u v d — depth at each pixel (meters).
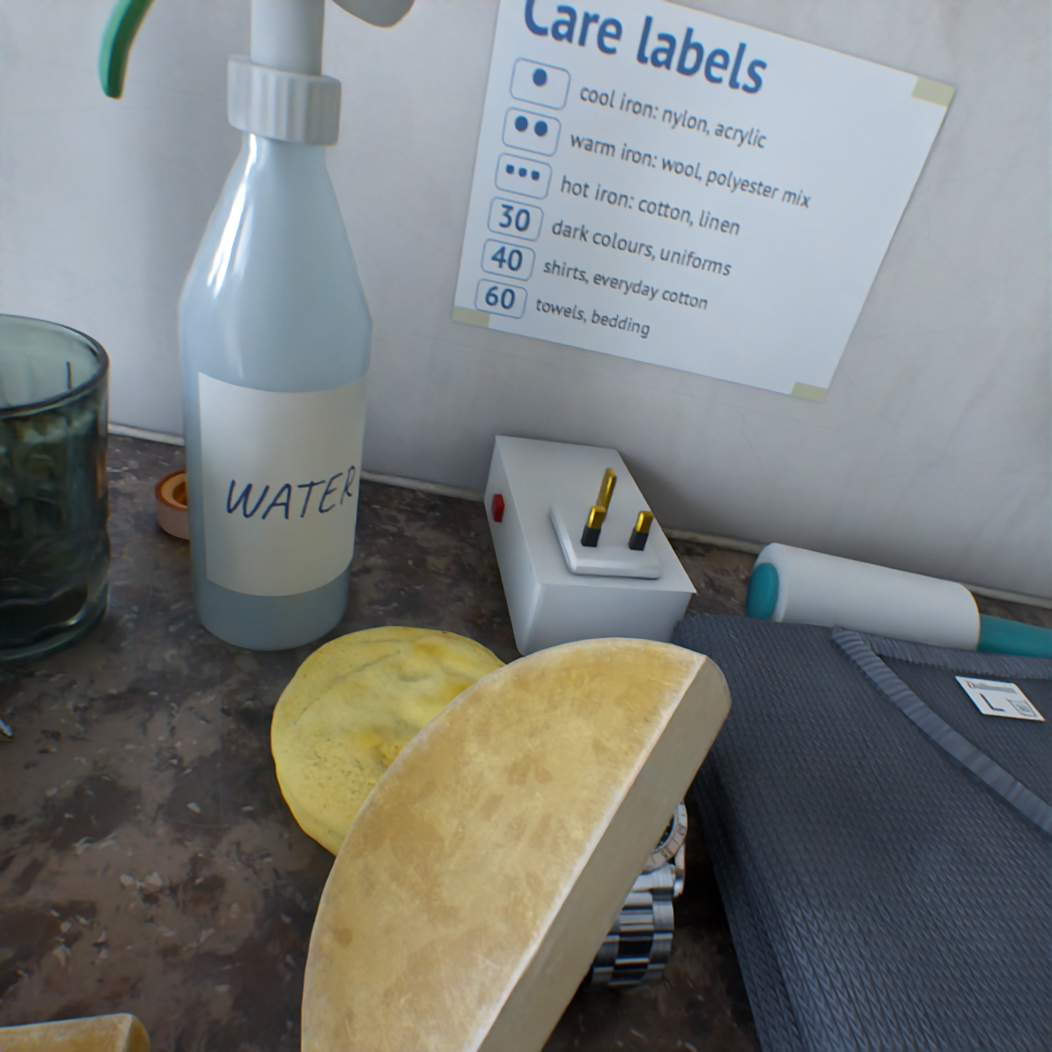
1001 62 0.307
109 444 0.376
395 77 0.307
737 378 0.382
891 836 0.218
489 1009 0.145
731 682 0.260
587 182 0.330
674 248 0.346
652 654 0.179
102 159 0.321
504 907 0.157
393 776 0.194
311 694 0.240
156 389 0.380
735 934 0.217
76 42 0.298
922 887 0.205
